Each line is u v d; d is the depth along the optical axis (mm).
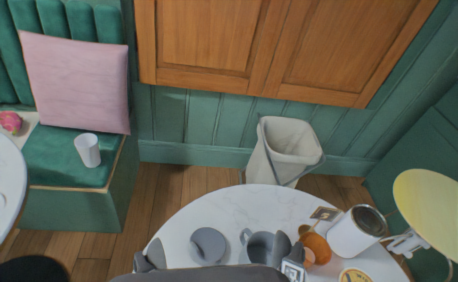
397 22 989
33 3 840
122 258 1137
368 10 952
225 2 914
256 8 933
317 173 1733
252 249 514
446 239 639
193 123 1377
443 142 1157
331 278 500
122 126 1014
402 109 1367
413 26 999
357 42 1045
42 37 845
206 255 465
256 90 1198
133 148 1319
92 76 872
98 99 916
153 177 1489
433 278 1139
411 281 1280
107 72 876
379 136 1517
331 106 1330
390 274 525
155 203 1368
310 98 1245
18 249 1086
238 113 1339
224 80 1151
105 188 916
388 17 974
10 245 1091
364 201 1625
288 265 195
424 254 1198
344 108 1344
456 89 1119
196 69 1117
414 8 955
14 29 891
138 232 1237
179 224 531
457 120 1105
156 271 70
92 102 924
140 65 1077
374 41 1044
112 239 1190
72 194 956
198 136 1451
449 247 622
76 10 850
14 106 1097
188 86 1166
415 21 984
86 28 893
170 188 1454
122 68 899
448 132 1141
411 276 1300
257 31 1005
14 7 829
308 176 1704
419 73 1202
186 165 1597
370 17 972
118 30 911
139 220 1283
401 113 1391
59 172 883
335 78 1170
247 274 59
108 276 1075
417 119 1426
